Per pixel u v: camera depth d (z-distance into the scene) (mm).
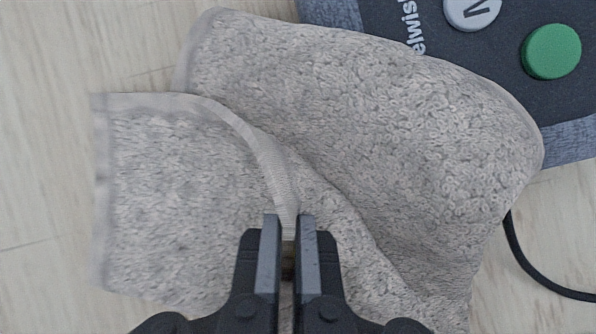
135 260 154
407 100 107
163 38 164
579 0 127
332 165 138
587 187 170
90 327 173
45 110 166
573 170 169
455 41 128
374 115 112
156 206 158
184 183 157
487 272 173
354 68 113
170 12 163
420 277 156
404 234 133
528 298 174
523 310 174
